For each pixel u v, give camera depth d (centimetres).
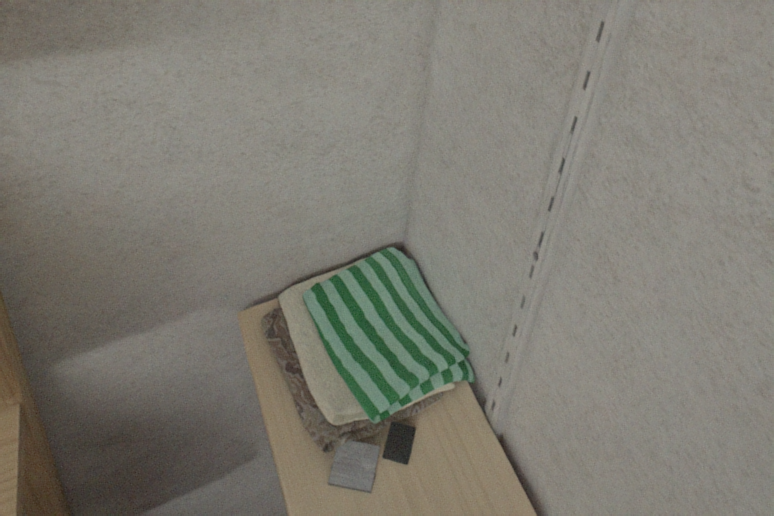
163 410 96.0
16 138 64.7
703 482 52.2
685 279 51.0
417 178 96.3
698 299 50.1
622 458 61.1
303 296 89.6
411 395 80.4
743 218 45.4
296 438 76.4
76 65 64.1
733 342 47.6
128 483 100.4
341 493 72.2
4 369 69.7
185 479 107.3
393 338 86.5
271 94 77.6
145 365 89.5
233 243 86.4
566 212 63.1
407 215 101.8
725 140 45.9
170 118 72.3
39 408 83.8
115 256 77.9
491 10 71.6
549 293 68.6
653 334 55.1
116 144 70.6
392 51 83.7
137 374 89.6
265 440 113.3
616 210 57.3
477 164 79.1
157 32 66.6
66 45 62.7
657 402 55.8
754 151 43.9
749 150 44.2
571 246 64.0
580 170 60.6
